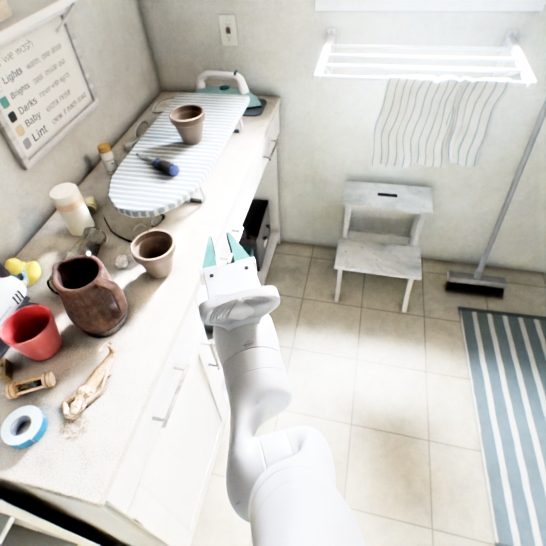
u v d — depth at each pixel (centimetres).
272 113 166.6
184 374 97.4
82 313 87.9
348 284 216.9
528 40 141.5
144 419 86.9
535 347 184.0
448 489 147.9
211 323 44.4
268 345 45.1
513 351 183.4
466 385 174.4
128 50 160.4
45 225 126.0
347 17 149.5
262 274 211.7
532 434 158.6
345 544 22.1
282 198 219.3
